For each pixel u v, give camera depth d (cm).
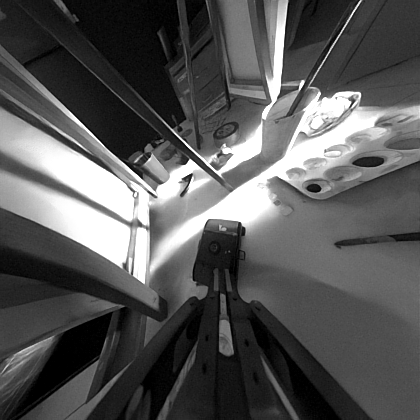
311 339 15.2
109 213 19.9
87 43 9.4
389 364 13.8
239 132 44.6
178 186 41.7
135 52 109.8
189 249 26.6
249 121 45.7
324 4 249.7
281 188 25.8
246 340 6.6
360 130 25.1
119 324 16.9
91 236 15.8
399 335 14.3
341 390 6.1
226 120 54.1
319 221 20.2
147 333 21.7
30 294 9.6
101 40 104.2
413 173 20.2
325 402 5.8
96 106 122.8
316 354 14.8
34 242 9.2
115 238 19.1
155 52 112.3
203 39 91.6
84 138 18.3
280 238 20.8
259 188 28.0
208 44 94.9
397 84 114.2
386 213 18.6
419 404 13.1
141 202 29.9
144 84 120.8
